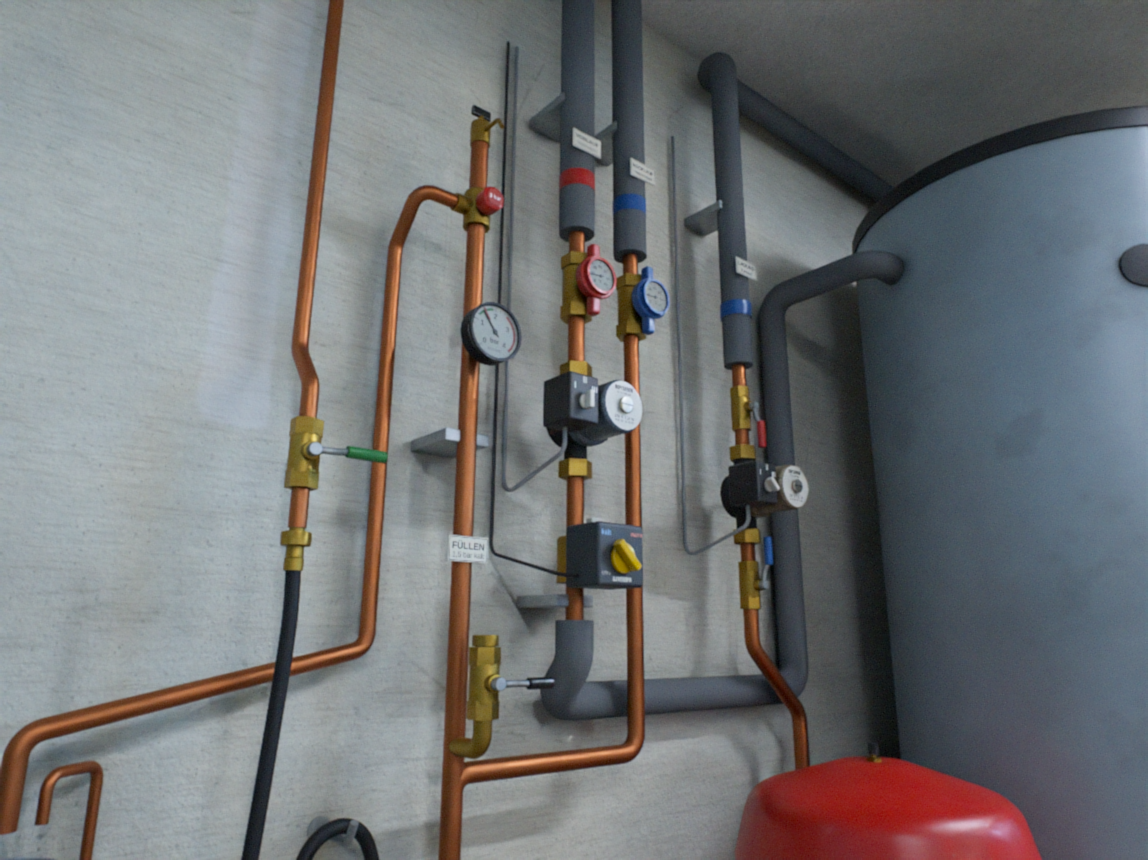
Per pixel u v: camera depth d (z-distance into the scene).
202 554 0.945
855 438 1.975
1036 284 1.376
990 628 1.330
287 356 1.063
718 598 1.526
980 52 1.821
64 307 0.902
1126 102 1.984
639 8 1.524
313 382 0.964
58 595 0.844
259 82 1.115
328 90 1.122
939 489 1.454
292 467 0.926
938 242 1.524
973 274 1.454
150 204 0.986
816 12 1.709
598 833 1.236
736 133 1.660
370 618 1.018
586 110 1.362
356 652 0.995
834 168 2.078
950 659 1.393
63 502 0.864
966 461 1.411
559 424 1.128
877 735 1.782
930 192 1.556
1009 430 1.359
